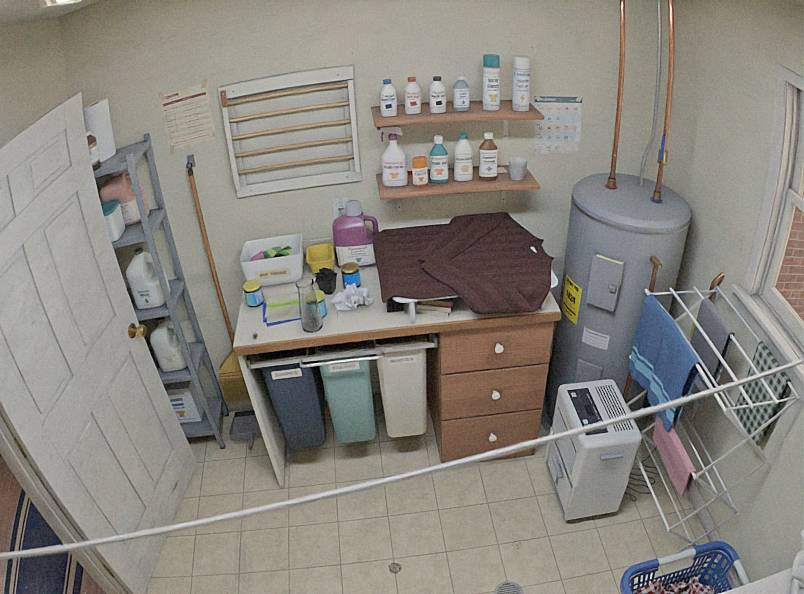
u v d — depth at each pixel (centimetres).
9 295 142.4
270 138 217.9
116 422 216.1
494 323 225.2
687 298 253.2
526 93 202.3
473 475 285.0
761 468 207.0
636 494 272.9
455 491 278.5
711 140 202.0
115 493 216.8
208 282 262.0
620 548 252.3
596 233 219.9
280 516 270.0
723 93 180.1
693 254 240.4
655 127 221.4
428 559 252.8
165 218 230.2
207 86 195.5
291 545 258.7
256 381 245.0
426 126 225.4
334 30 189.0
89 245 185.7
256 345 216.6
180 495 273.7
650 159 245.7
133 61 176.3
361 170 235.8
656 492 273.1
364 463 291.9
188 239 244.3
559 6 188.7
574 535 258.6
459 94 201.4
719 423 238.5
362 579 246.2
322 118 215.7
